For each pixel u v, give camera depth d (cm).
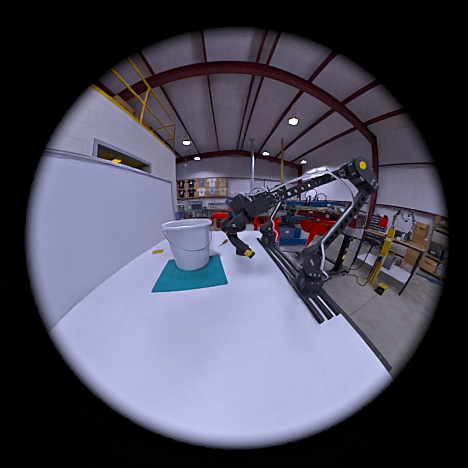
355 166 18.5
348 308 81.2
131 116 65.5
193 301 36.4
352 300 89.6
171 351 17.7
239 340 23.2
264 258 71.8
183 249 46.7
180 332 23.7
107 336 13.4
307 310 30.7
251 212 36.7
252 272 56.5
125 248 54.4
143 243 74.0
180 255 50.2
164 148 171.4
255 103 231.5
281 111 258.3
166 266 57.9
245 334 25.0
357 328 17.8
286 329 25.3
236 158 752.4
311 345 18.7
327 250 251.0
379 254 92.5
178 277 49.3
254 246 92.9
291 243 293.4
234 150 632.8
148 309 28.8
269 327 26.7
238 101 234.4
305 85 105.8
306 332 22.9
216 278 50.9
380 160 168.9
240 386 11.6
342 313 25.4
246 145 587.0
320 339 19.5
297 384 10.2
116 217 46.4
